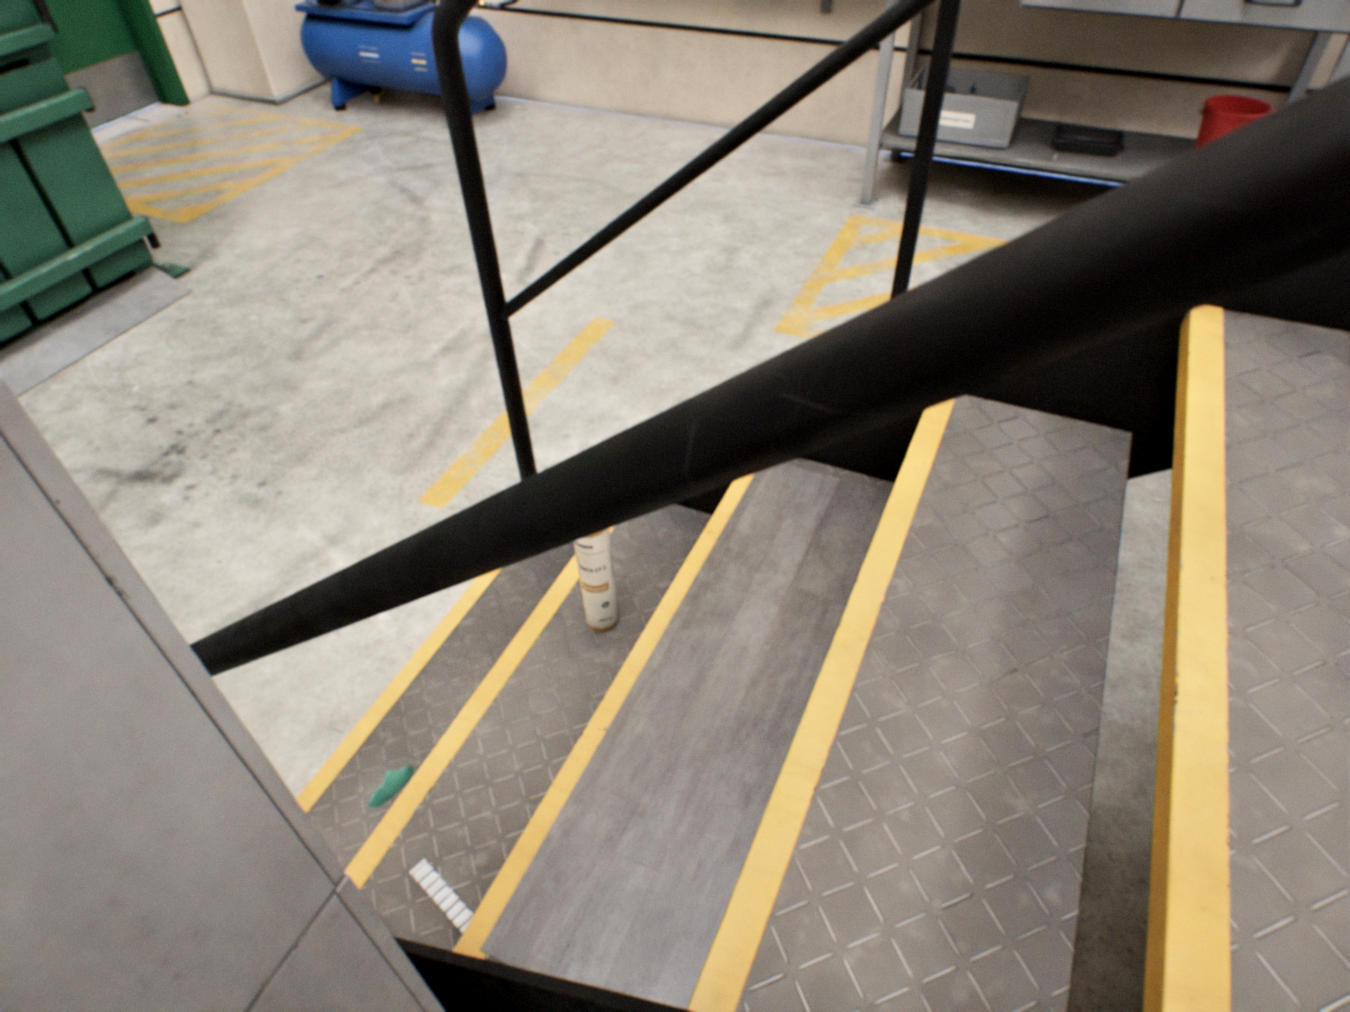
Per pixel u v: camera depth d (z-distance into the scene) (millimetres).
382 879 1093
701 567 1209
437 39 1156
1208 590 667
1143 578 1922
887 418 168
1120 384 1076
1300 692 600
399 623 1884
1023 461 1072
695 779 973
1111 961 1350
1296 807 539
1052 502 1018
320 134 4051
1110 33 3112
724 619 1140
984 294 143
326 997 495
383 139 3983
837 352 165
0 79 2401
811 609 1148
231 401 2505
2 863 285
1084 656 856
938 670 848
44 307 2676
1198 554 695
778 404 176
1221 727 580
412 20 3827
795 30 3561
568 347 2666
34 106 2472
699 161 1117
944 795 753
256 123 4182
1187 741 573
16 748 278
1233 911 495
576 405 2447
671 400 2452
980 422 1131
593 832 931
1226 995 462
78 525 277
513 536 247
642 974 826
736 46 3705
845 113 3693
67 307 2790
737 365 2571
